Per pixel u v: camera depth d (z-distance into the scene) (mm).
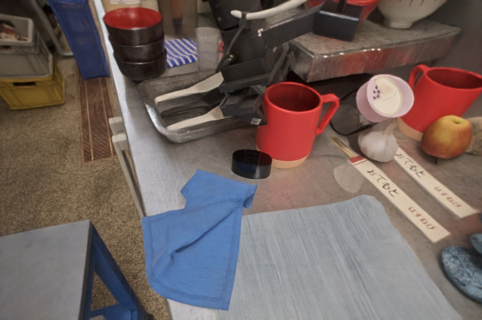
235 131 469
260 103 344
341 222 348
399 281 298
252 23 306
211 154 424
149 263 296
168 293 276
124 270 1091
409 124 473
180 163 406
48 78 1711
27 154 1505
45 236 495
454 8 516
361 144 426
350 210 359
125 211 1285
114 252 1141
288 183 391
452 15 519
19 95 1728
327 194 382
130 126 460
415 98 456
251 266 299
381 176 405
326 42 431
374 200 367
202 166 405
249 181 390
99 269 596
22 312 414
